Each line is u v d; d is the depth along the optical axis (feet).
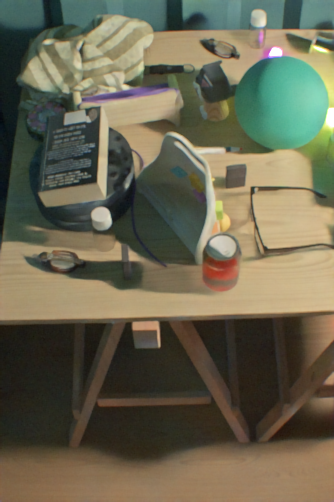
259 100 4.474
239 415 6.016
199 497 6.063
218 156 4.868
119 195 4.416
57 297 4.345
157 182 4.670
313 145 4.894
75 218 4.481
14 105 6.665
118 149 4.523
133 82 5.172
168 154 4.404
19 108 5.089
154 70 5.295
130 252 4.493
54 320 4.282
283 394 5.676
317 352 6.741
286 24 5.889
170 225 4.504
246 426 6.269
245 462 6.213
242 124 4.678
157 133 4.996
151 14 5.848
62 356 6.826
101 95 4.997
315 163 4.810
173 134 4.216
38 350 6.867
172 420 6.451
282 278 4.354
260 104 4.475
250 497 6.041
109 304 4.307
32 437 6.406
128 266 4.264
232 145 4.915
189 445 6.320
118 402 5.430
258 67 4.546
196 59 5.379
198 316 4.258
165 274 4.401
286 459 6.207
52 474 6.217
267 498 6.028
